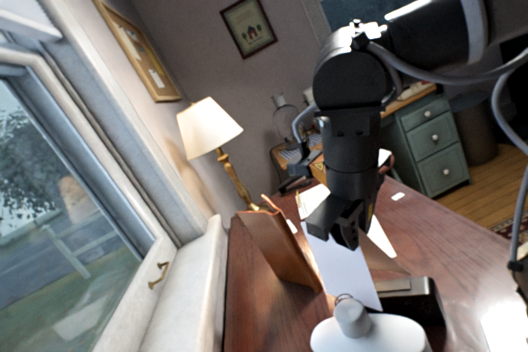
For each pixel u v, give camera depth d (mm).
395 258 663
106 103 842
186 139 1092
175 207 951
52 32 737
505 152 2146
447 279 552
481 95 2045
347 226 326
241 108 2251
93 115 847
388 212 830
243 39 2101
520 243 1432
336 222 334
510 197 1736
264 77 2204
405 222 756
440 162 1919
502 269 517
